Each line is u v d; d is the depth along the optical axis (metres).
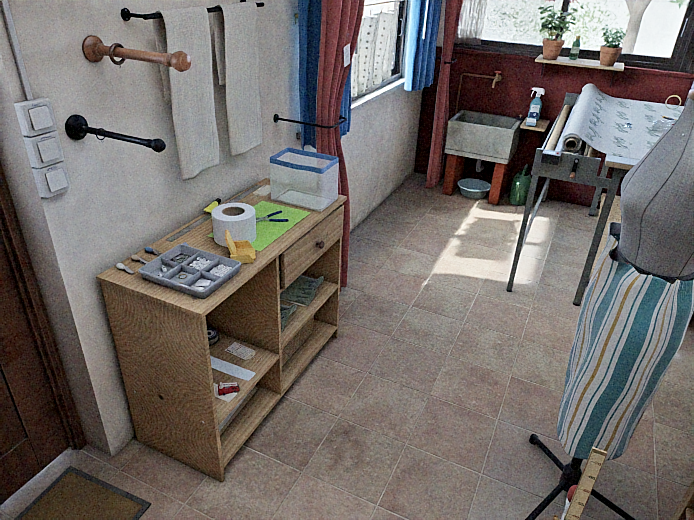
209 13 1.892
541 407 2.315
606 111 3.332
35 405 1.834
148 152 1.791
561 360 2.593
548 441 2.153
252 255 1.809
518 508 1.885
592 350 1.435
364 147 3.548
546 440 2.157
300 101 2.463
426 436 2.151
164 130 1.834
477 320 2.853
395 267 3.303
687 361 2.623
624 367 1.371
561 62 3.673
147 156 1.792
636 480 2.006
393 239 3.626
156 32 1.624
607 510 1.891
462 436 2.158
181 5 1.762
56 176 1.459
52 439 1.940
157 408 1.896
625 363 1.365
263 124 2.381
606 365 1.405
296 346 2.440
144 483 1.916
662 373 1.410
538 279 3.243
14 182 1.490
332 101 2.371
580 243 3.680
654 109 3.468
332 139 2.505
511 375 2.488
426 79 3.867
